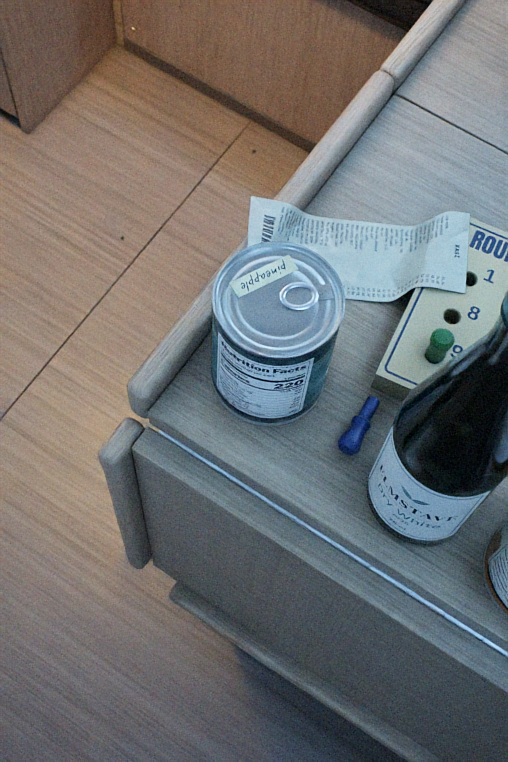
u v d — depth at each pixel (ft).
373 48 4.673
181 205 5.418
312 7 4.690
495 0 2.949
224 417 2.372
